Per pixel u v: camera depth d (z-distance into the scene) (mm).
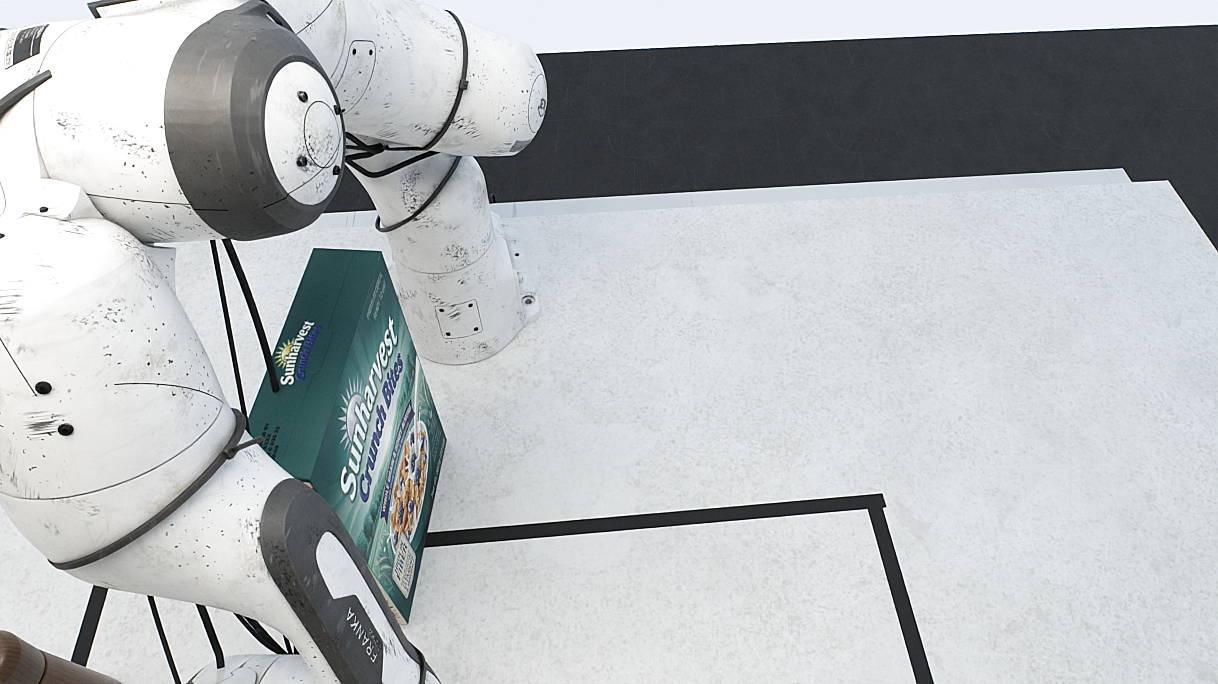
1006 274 1014
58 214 356
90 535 377
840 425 886
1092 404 901
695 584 782
